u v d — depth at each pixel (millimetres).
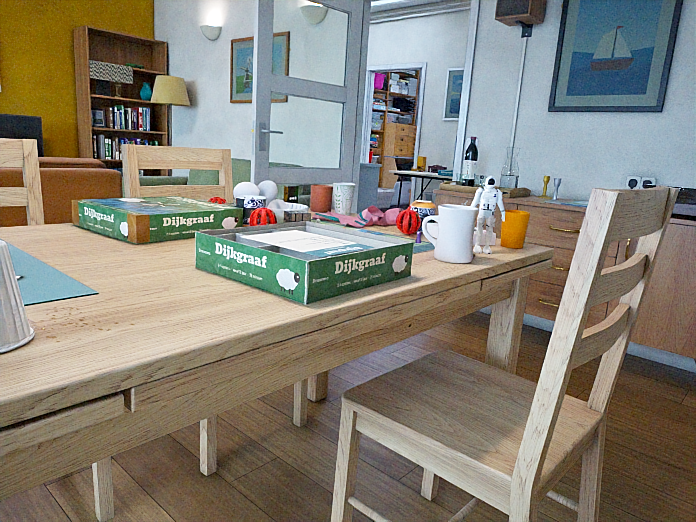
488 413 1071
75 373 499
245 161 4360
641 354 2674
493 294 1307
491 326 1437
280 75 3241
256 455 1630
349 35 3580
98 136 5127
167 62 5465
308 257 867
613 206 701
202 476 1512
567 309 761
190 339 601
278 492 1464
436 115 6449
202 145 5204
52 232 1166
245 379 731
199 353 584
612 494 1551
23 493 1394
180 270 908
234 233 987
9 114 4531
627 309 1019
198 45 5046
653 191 825
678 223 2122
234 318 682
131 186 1623
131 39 5259
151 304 716
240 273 853
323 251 868
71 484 1441
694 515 1481
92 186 2450
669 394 2262
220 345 605
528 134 2950
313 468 1583
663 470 1691
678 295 2163
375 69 6989
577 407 1122
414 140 9314
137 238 1090
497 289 1319
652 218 855
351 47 3607
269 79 3182
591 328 878
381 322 844
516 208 2596
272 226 1064
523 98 2945
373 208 1660
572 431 1021
